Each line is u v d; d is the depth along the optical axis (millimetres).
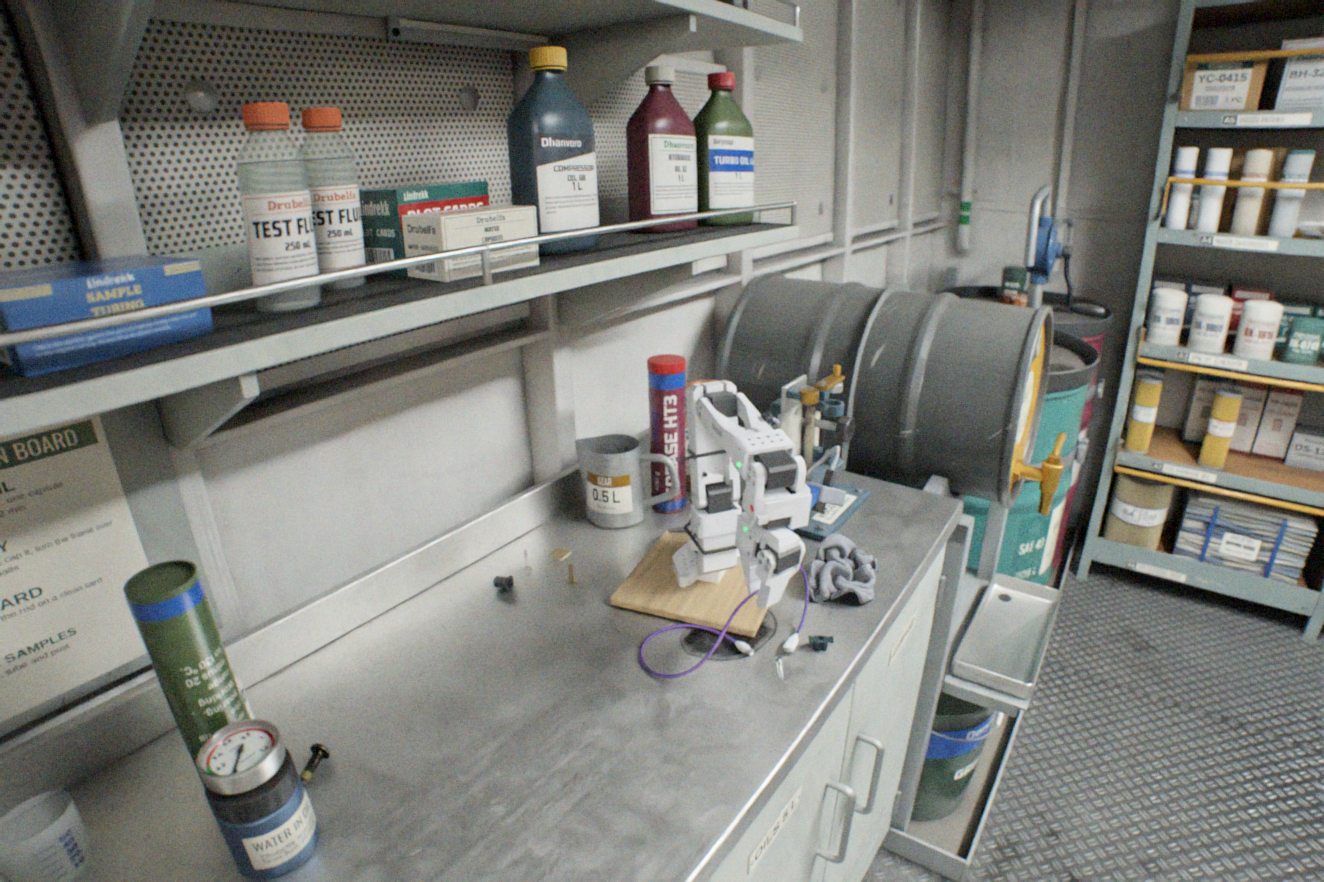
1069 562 2398
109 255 548
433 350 935
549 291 665
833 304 1317
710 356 1535
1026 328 1136
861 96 1872
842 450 1258
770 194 1555
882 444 1258
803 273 1836
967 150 2505
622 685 718
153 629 466
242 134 652
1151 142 2187
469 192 713
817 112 1671
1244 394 2108
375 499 911
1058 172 2399
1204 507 2121
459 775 599
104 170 532
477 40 797
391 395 903
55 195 536
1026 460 1374
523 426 1116
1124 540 2277
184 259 449
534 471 1148
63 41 491
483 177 917
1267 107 1793
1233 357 1902
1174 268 2261
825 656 754
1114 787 1529
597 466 1004
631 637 793
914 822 1483
